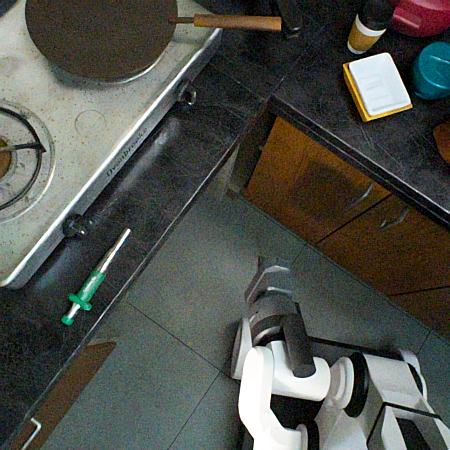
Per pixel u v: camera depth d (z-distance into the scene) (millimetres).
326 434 1185
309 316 1645
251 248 1685
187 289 1635
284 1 803
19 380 749
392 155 890
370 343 1640
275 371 664
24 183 731
